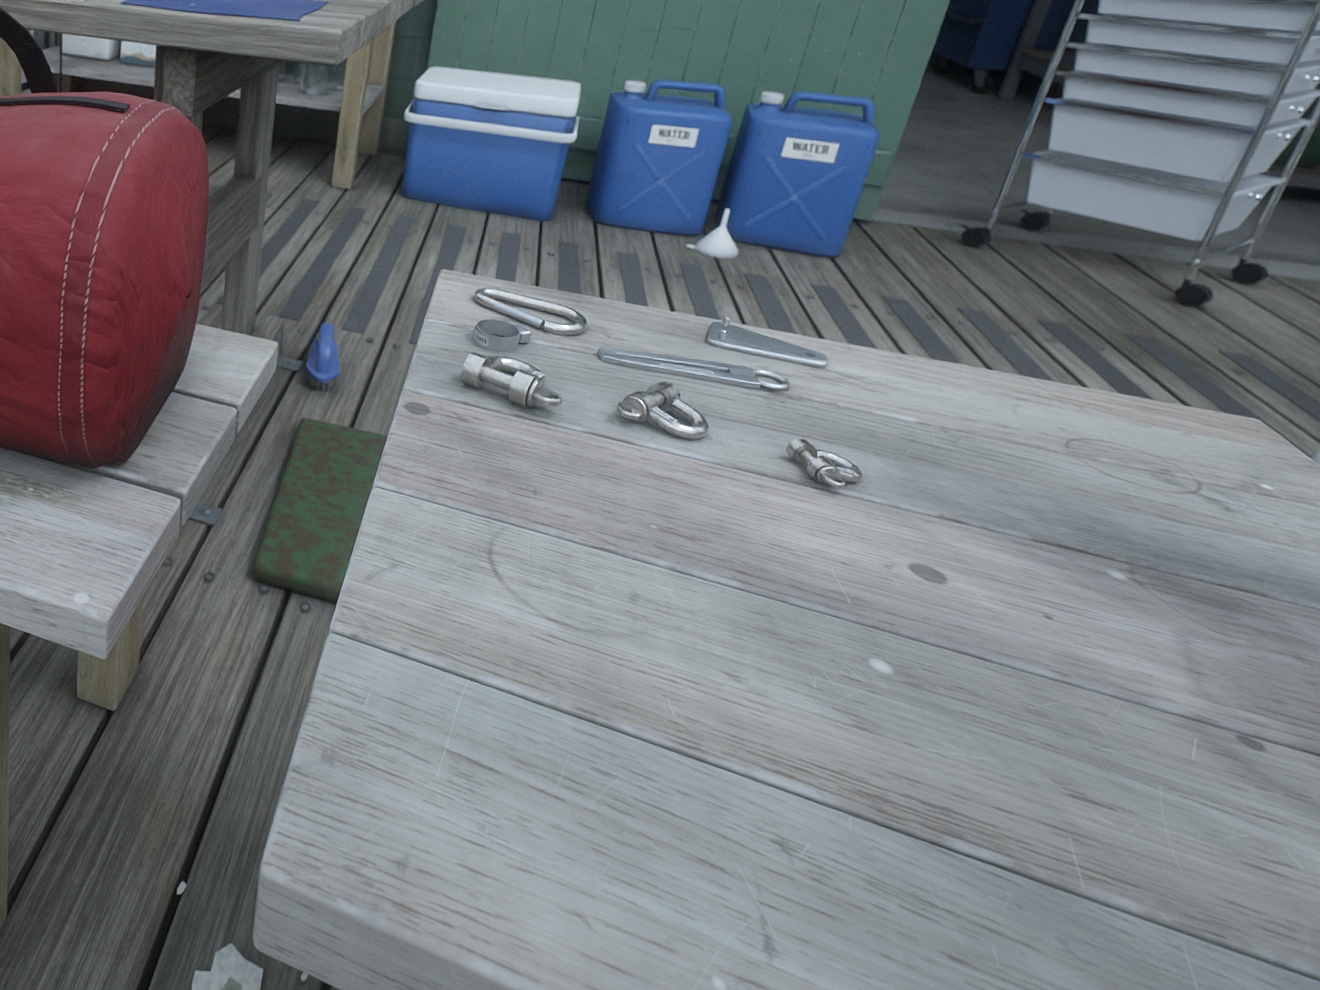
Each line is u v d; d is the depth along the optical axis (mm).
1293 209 3271
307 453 1534
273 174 3085
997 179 3452
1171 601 466
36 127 720
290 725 1088
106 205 668
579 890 312
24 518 693
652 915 307
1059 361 2110
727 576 455
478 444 545
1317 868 345
